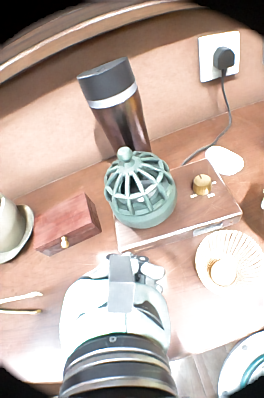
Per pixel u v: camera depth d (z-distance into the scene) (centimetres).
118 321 9.8
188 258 27.2
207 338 21.1
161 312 12.4
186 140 41.0
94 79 21.3
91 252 32.2
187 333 22.1
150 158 22.4
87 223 30.5
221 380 63.5
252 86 39.6
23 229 37.5
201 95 39.1
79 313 10.8
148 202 21.4
